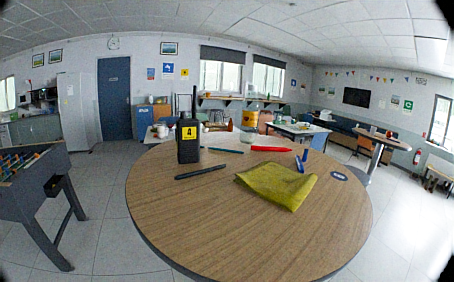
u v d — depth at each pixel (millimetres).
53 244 602
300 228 207
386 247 842
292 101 5247
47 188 665
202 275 139
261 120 3178
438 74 1153
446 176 1076
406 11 603
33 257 513
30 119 1882
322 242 175
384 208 1396
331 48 2917
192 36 3364
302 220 223
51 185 709
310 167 415
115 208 1436
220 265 153
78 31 2012
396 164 2644
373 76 3058
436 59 846
